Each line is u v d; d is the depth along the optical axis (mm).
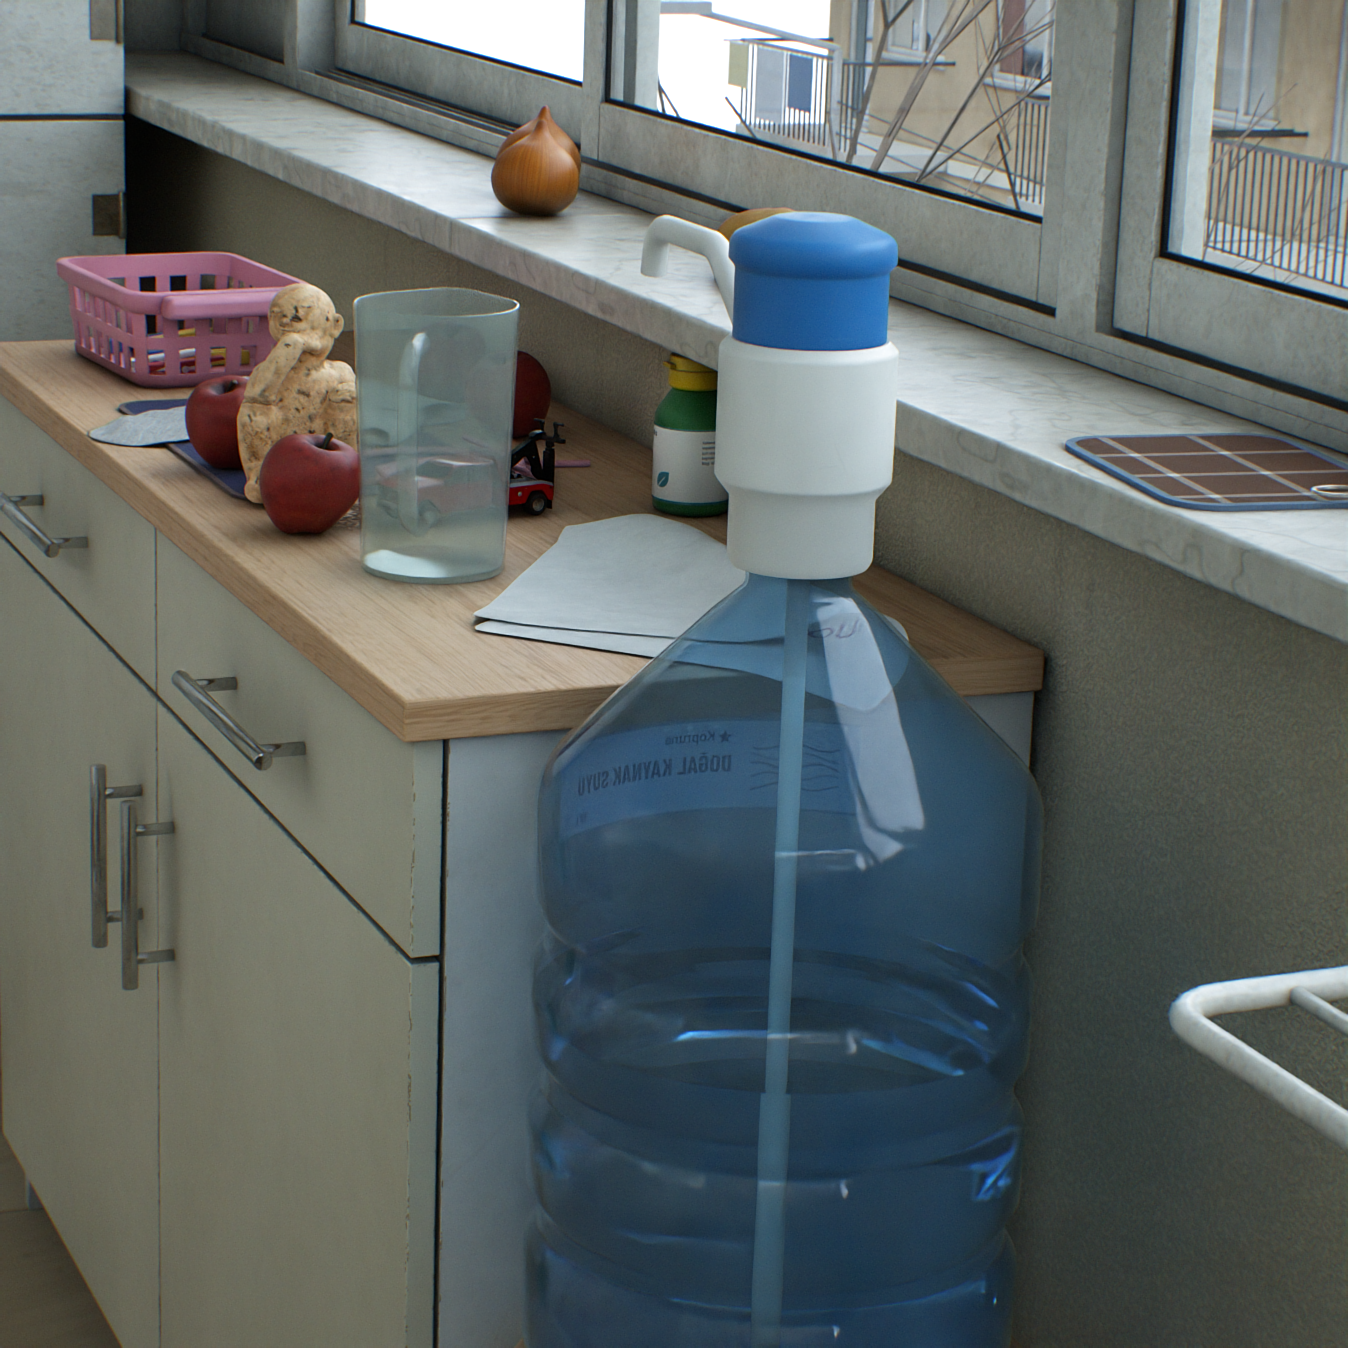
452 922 1904
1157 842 1903
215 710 2128
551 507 2311
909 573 2168
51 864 2796
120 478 2429
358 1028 2006
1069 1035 2014
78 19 3532
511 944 1922
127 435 2509
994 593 2063
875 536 2211
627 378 2595
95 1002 2676
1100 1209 1994
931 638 2017
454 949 1909
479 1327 1978
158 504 2330
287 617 2050
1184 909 1880
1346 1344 1760
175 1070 2442
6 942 2999
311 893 2080
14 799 2921
